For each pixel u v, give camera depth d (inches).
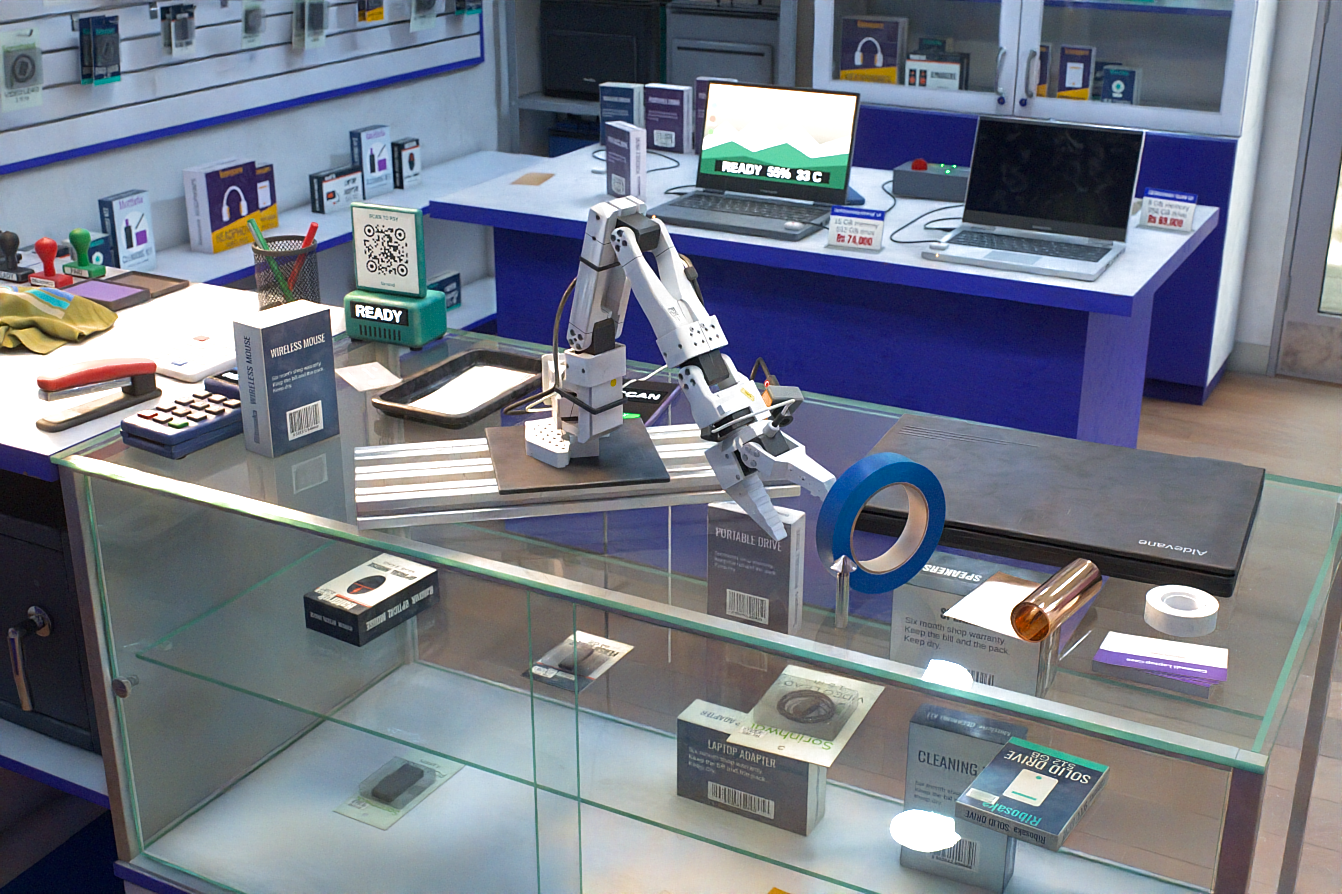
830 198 122.19
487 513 58.87
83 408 69.08
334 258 181.53
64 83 144.19
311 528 58.96
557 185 131.76
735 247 115.16
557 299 128.46
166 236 158.88
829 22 179.80
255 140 167.48
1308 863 99.14
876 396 117.63
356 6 176.40
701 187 127.13
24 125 141.19
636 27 193.57
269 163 164.30
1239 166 165.83
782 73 183.61
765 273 118.72
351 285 185.02
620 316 58.84
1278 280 179.39
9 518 74.71
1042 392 111.36
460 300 196.10
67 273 89.36
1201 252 166.85
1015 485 59.24
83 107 145.97
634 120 144.49
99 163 149.82
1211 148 162.99
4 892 90.44
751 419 55.62
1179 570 53.54
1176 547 54.33
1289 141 174.08
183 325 81.05
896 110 177.76
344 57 176.17
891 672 48.91
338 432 66.98
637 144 124.01
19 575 75.88
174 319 81.98
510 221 123.83
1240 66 160.59
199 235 156.90
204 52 157.83
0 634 78.19
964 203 117.06
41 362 75.71
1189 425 168.96
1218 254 166.09
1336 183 173.84
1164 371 172.83
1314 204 175.39
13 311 79.38
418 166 184.31
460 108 197.95
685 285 56.22
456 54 193.91
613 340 59.07
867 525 57.89
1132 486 59.16
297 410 64.96
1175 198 117.74
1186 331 170.29
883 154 180.15
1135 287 104.36
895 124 178.33
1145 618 51.91
